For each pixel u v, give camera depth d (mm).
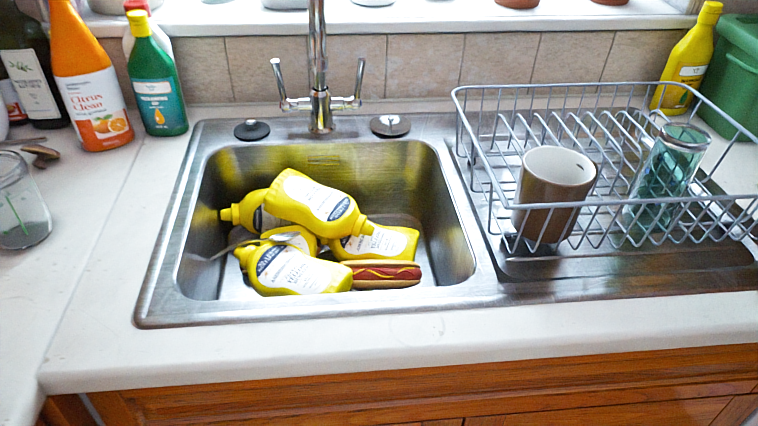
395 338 602
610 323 626
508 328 617
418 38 980
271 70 992
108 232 732
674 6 1038
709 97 1001
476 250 717
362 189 996
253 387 638
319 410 698
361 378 649
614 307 646
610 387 735
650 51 1046
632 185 785
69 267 678
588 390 732
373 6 1000
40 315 616
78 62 793
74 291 650
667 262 716
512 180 854
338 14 960
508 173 874
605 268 704
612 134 977
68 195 795
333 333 605
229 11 960
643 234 761
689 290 666
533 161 710
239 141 922
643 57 1053
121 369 563
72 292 647
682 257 725
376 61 1001
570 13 994
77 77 801
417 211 1018
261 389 657
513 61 1030
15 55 847
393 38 975
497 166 886
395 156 960
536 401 733
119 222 749
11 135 925
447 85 1050
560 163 713
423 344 596
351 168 966
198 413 676
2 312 618
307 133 948
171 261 687
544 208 663
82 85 811
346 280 761
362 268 835
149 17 863
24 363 565
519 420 765
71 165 857
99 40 923
